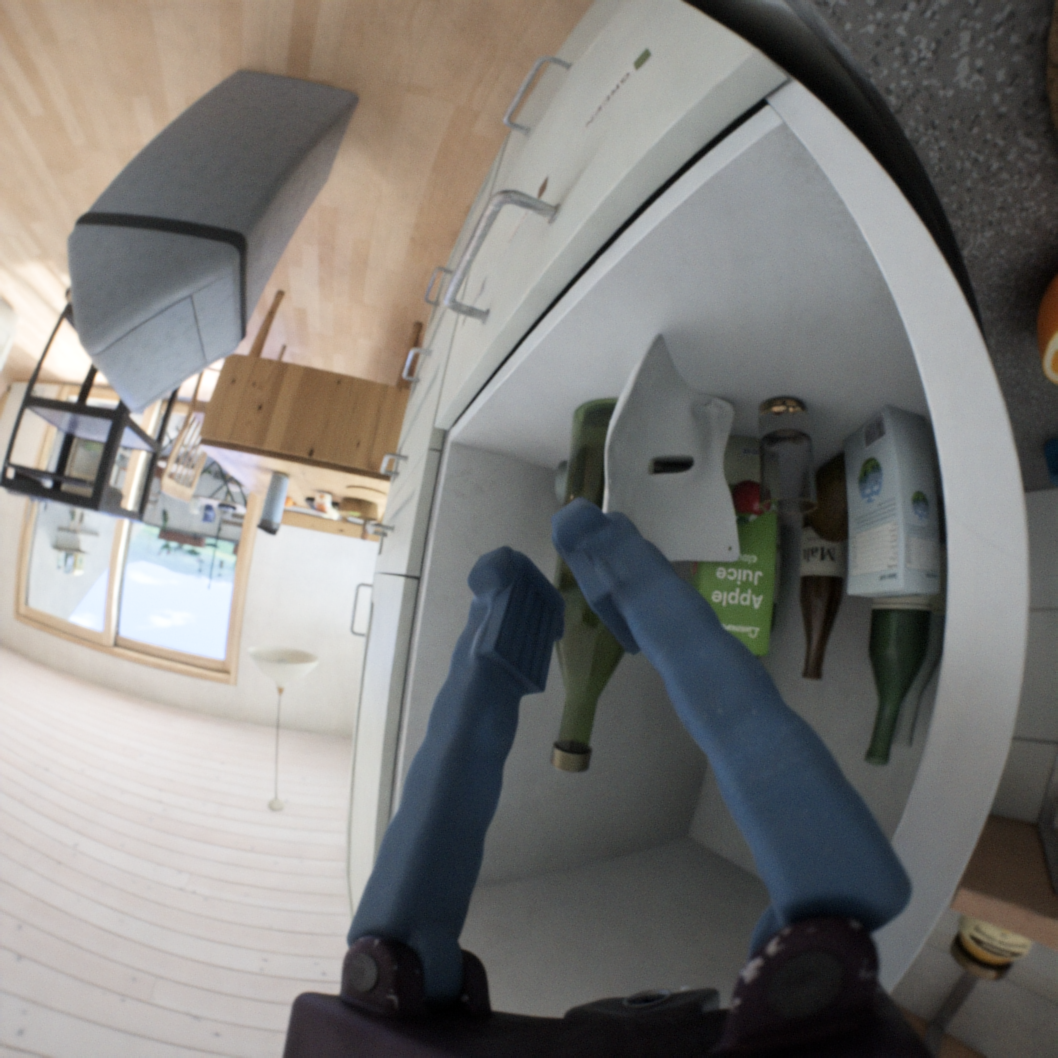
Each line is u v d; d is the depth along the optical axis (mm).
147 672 2208
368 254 1139
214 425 1151
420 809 79
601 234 162
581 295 191
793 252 117
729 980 206
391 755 435
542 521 489
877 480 206
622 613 91
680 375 245
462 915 67
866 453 220
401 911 59
